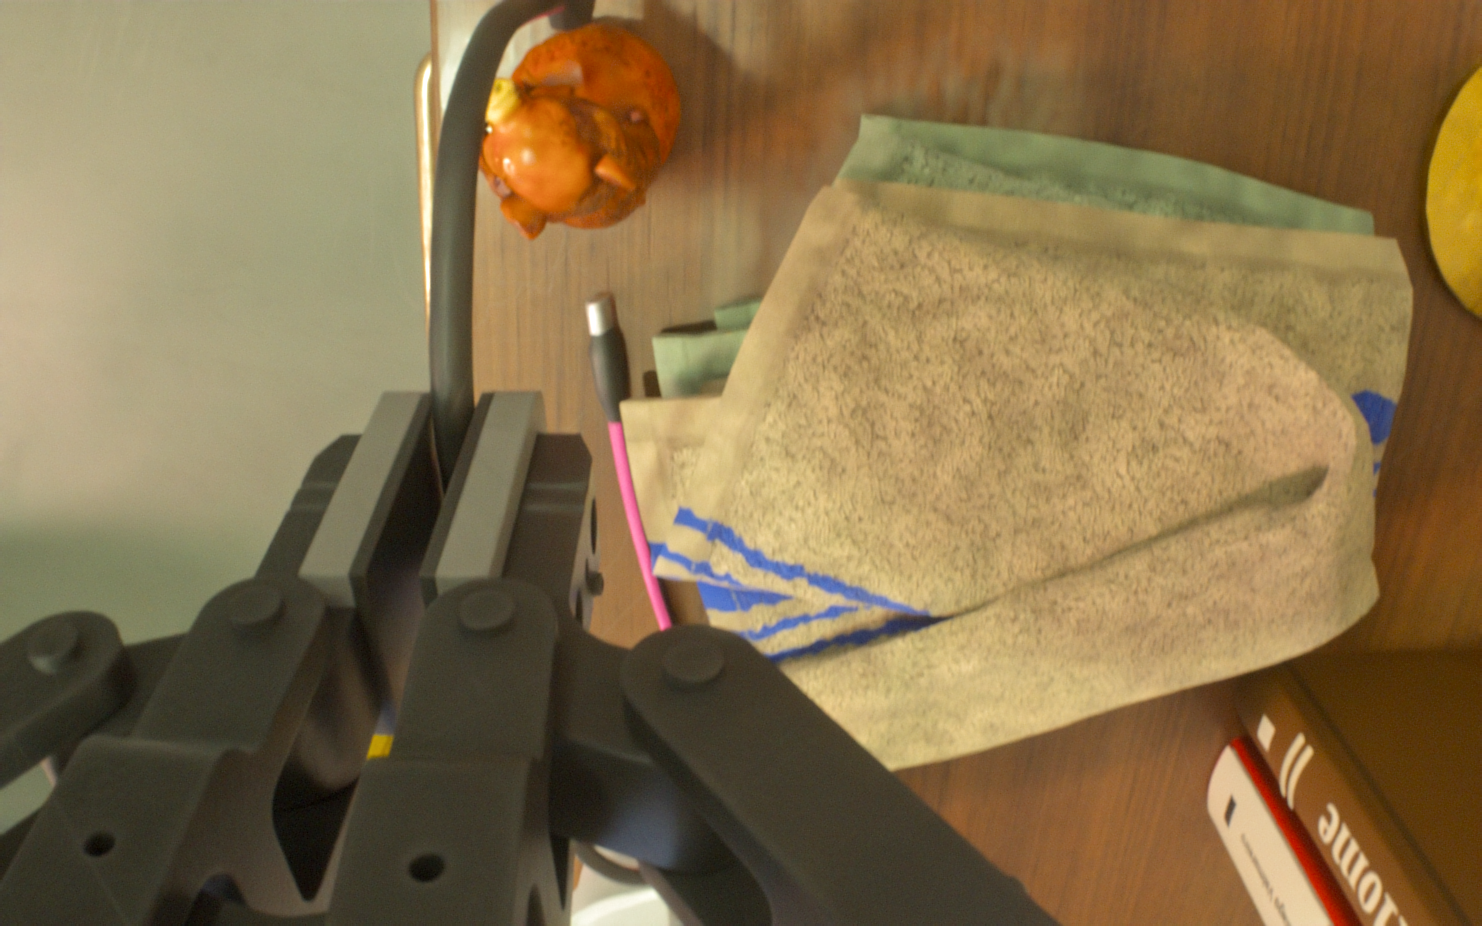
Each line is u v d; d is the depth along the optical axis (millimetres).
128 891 70
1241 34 276
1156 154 285
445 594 104
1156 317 251
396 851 74
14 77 1029
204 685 93
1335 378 262
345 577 107
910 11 274
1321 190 294
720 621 316
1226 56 279
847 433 269
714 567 293
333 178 1089
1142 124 287
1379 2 272
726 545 289
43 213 1090
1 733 87
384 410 132
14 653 95
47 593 1282
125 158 1071
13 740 88
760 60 279
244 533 1252
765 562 287
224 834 81
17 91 1036
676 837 99
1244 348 245
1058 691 295
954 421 265
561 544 118
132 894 70
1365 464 234
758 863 83
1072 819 384
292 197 1095
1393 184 293
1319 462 251
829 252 268
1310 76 281
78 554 1260
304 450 1210
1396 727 320
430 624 100
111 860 72
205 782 78
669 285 304
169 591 1283
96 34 1017
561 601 111
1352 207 296
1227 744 373
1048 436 264
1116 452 263
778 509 280
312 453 1212
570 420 319
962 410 264
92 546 1256
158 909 70
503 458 123
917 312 263
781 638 316
